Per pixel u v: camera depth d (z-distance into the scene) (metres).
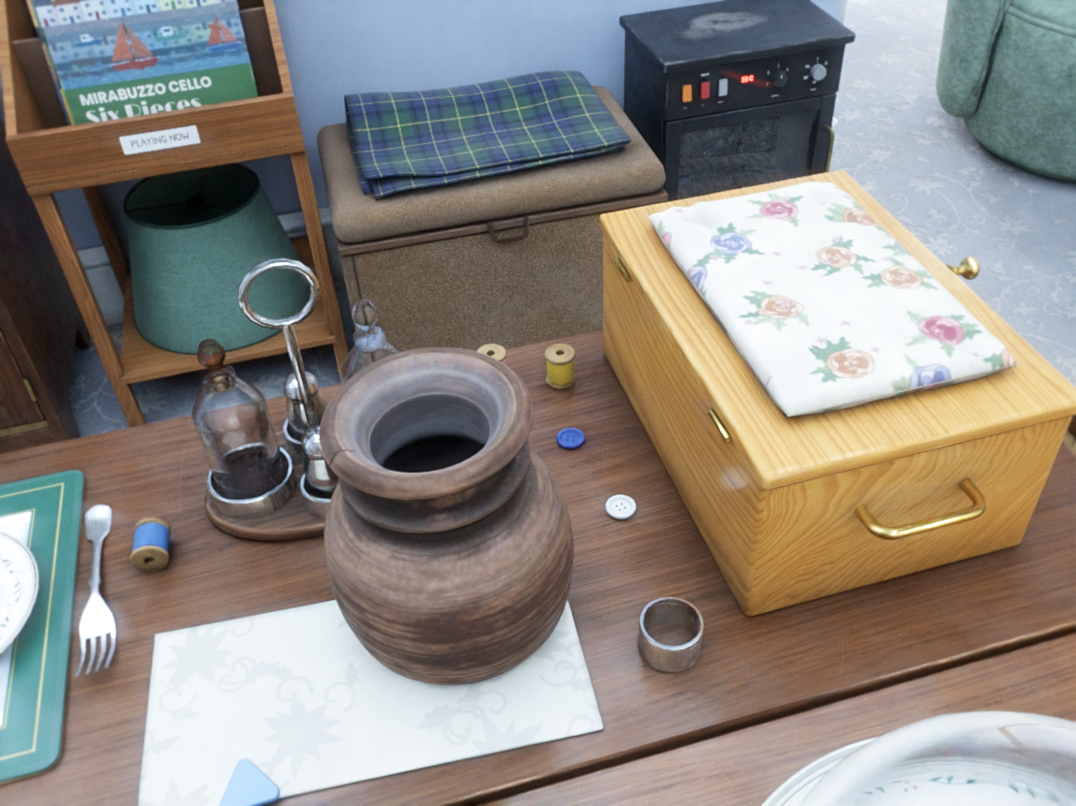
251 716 0.685
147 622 0.751
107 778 0.658
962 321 0.708
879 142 2.805
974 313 0.747
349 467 0.588
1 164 1.884
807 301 0.732
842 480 0.658
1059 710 0.667
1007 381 0.689
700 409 0.729
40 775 0.661
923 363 0.682
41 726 0.683
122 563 0.795
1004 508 0.733
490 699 0.687
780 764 0.646
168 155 1.669
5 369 1.800
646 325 0.814
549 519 0.658
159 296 1.923
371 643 0.665
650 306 0.786
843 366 0.676
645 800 0.632
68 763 0.667
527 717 0.676
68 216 2.138
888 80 3.100
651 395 0.842
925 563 0.751
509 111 1.972
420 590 0.620
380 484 0.579
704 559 0.775
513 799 0.636
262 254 1.944
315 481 0.788
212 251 1.876
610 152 1.907
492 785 0.643
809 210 0.826
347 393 0.638
